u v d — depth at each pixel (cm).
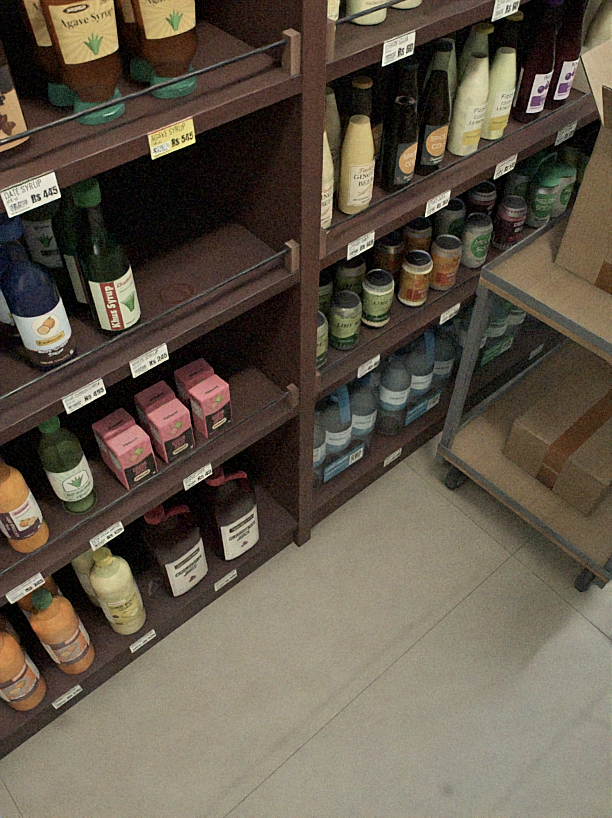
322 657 163.6
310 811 143.5
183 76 80.7
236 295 110.2
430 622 169.2
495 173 136.2
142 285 111.5
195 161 122.9
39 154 77.8
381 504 190.2
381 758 150.0
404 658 163.6
